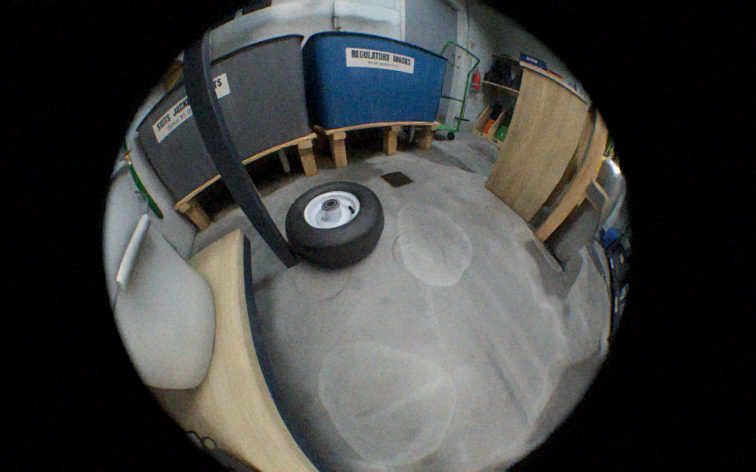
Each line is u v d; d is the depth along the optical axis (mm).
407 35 596
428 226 556
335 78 449
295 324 353
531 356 226
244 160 523
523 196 545
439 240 515
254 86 311
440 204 636
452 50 762
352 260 419
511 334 292
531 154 405
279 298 396
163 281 71
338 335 342
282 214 617
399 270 451
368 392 254
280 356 296
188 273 129
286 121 513
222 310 162
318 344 325
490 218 589
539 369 185
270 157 1041
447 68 988
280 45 216
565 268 384
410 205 629
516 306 341
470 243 504
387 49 383
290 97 434
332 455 131
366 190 482
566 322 236
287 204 658
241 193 228
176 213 417
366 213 413
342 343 330
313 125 813
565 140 199
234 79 234
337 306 389
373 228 407
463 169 888
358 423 201
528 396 143
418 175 791
